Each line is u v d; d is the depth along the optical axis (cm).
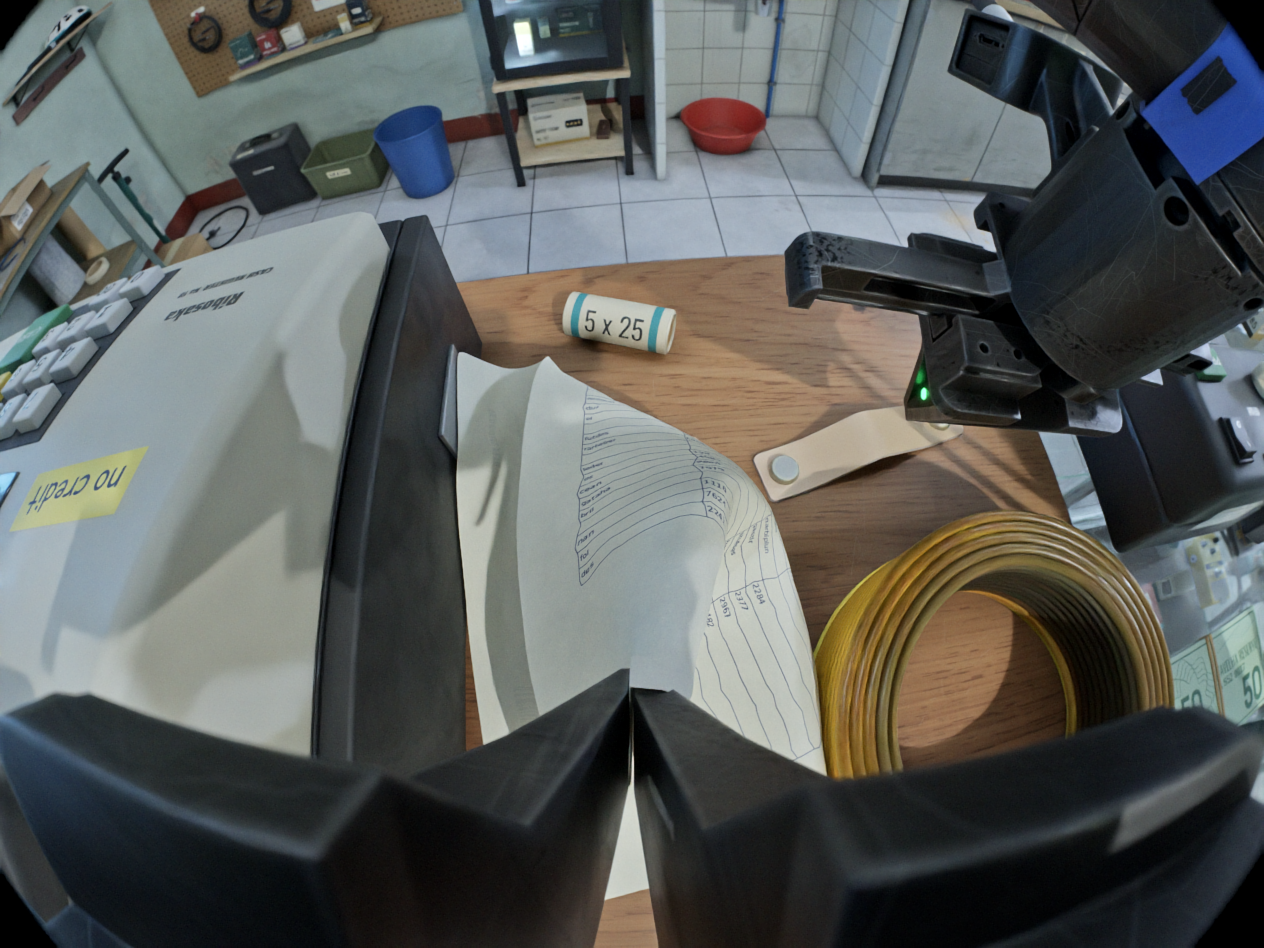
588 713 6.4
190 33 121.0
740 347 28.8
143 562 7.7
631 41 163.7
